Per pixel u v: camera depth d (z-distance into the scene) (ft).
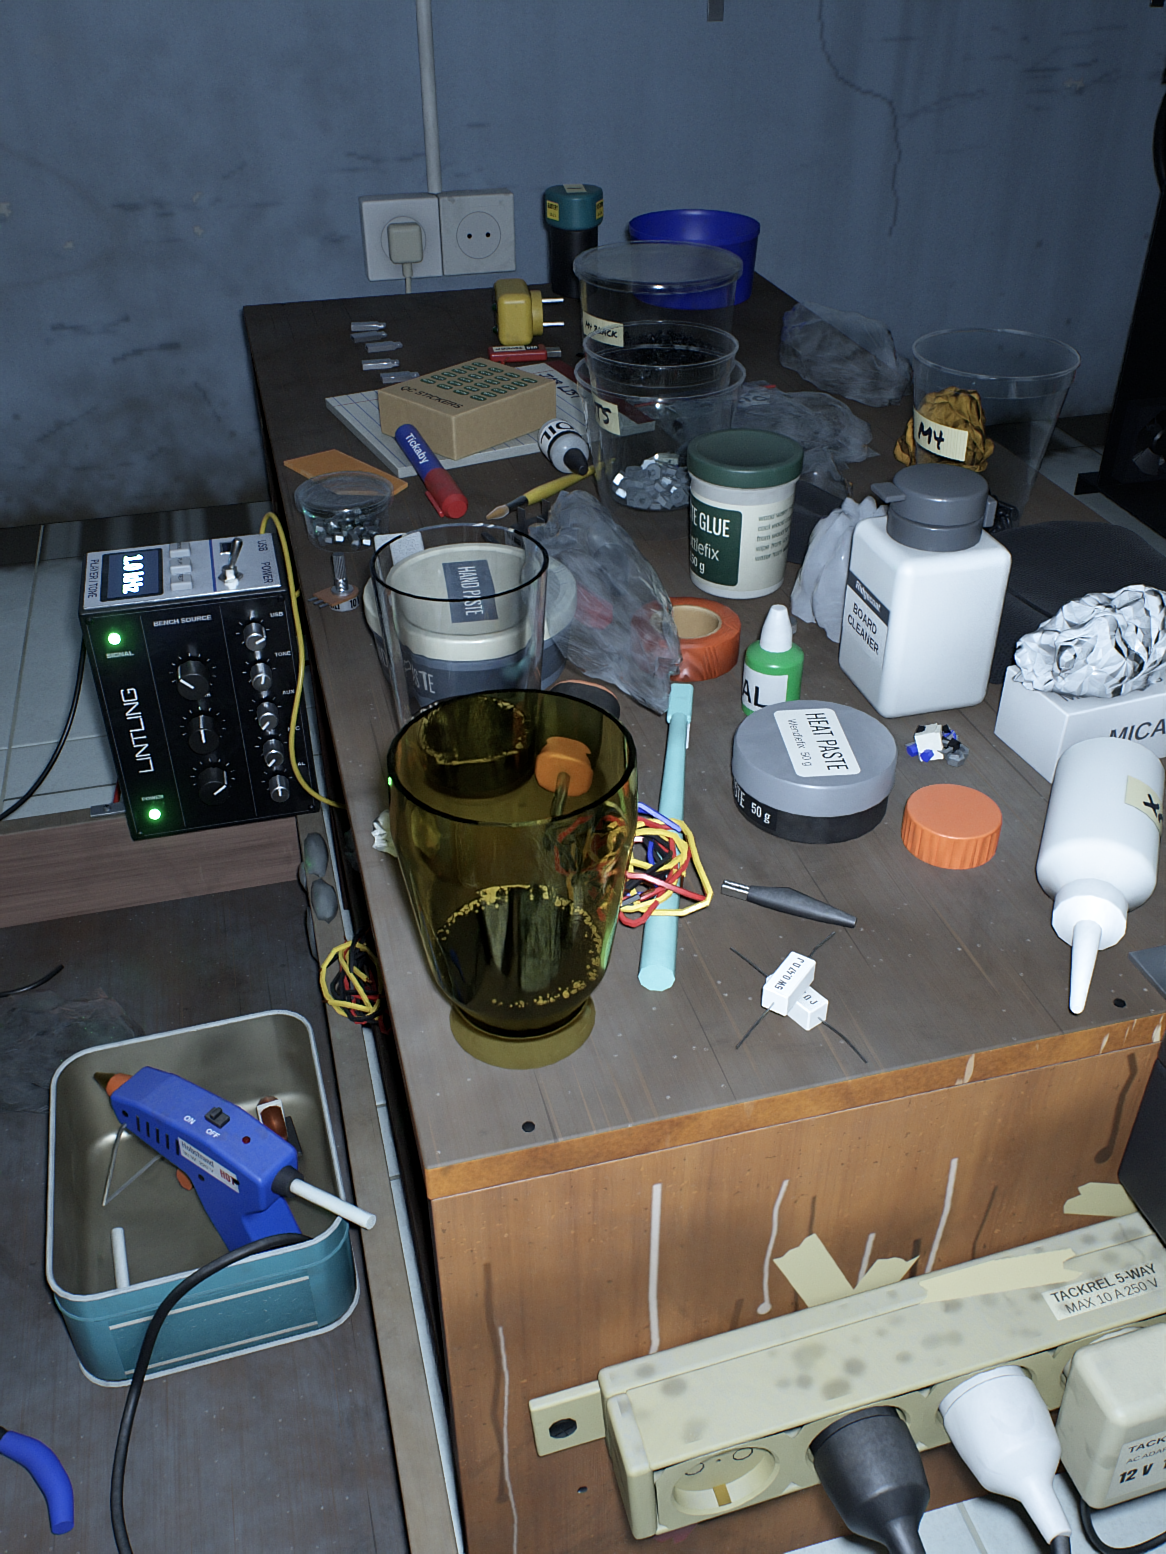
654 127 5.278
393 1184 2.805
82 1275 2.458
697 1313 1.744
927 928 1.768
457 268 5.258
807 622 2.458
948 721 2.182
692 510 2.496
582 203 4.014
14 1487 2.166
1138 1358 1.706
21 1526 2.116
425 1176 1.462
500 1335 1.656
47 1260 2.220
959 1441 1.708
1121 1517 2.247
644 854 1.898
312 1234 2.549
